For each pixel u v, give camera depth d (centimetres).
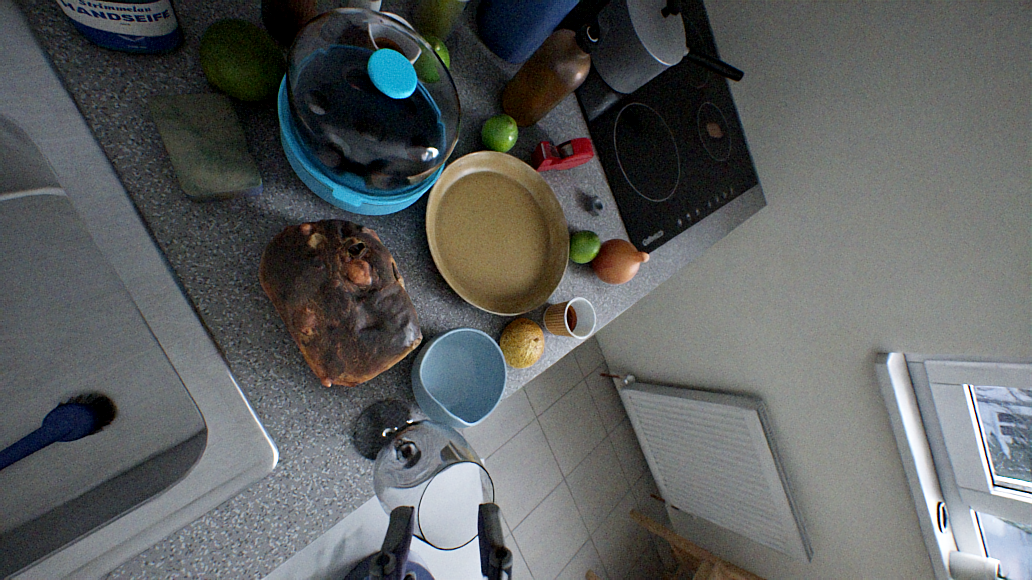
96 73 33.8
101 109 33.8
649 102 78.3
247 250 38.6
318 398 40.7
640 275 72.1
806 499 134.5
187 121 34.5
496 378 48.4
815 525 136.1
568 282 61.9
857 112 83.5
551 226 59.9
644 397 163.8
